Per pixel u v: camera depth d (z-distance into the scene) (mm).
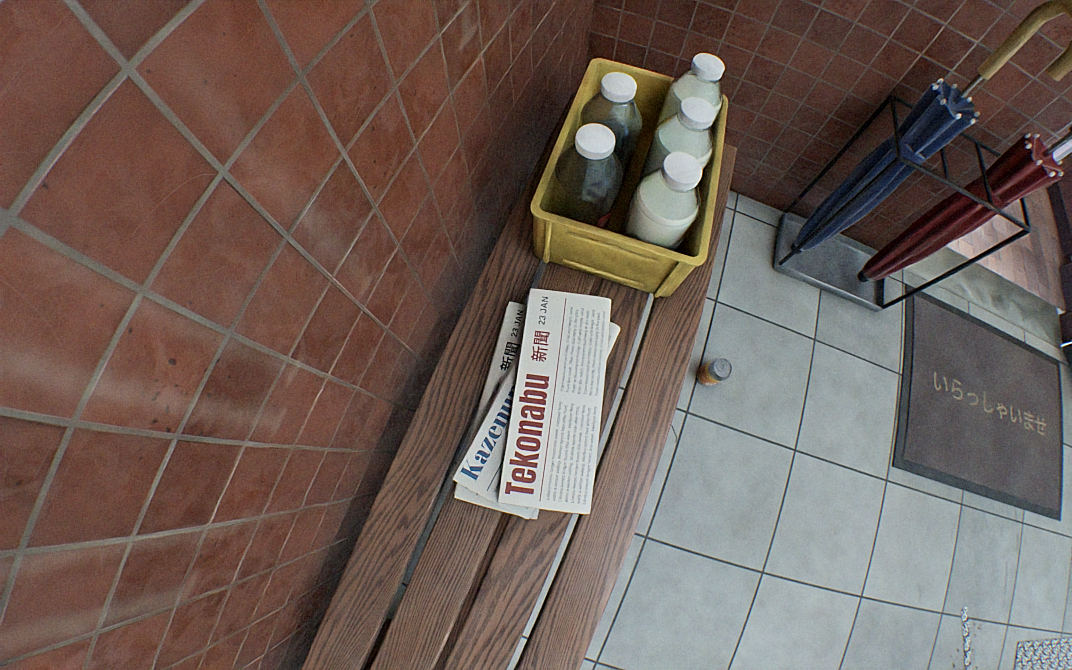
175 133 160
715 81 878
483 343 585
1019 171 532
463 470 484
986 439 860
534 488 457
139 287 167
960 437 869
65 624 140
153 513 202
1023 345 965
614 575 468
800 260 1081
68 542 144
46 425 129
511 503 451
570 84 911
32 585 122
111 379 161
